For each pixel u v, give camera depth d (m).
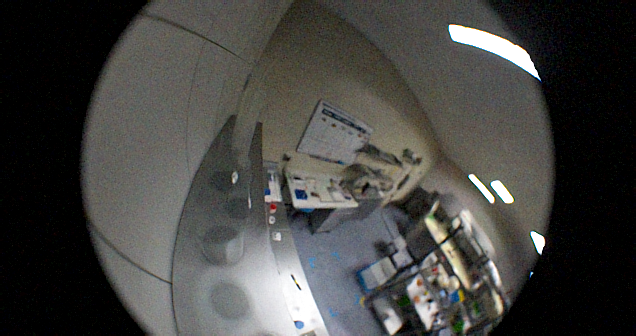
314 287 1.412
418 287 1.030
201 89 0.182
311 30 0.860
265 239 0.255
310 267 1.668
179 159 0.168
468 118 0.924
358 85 1.405
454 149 2.363
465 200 2.864
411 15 0.358
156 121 0.077
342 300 1.338
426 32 0.424
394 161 2.238
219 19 0.089
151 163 0.082
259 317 0.116
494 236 1.367
